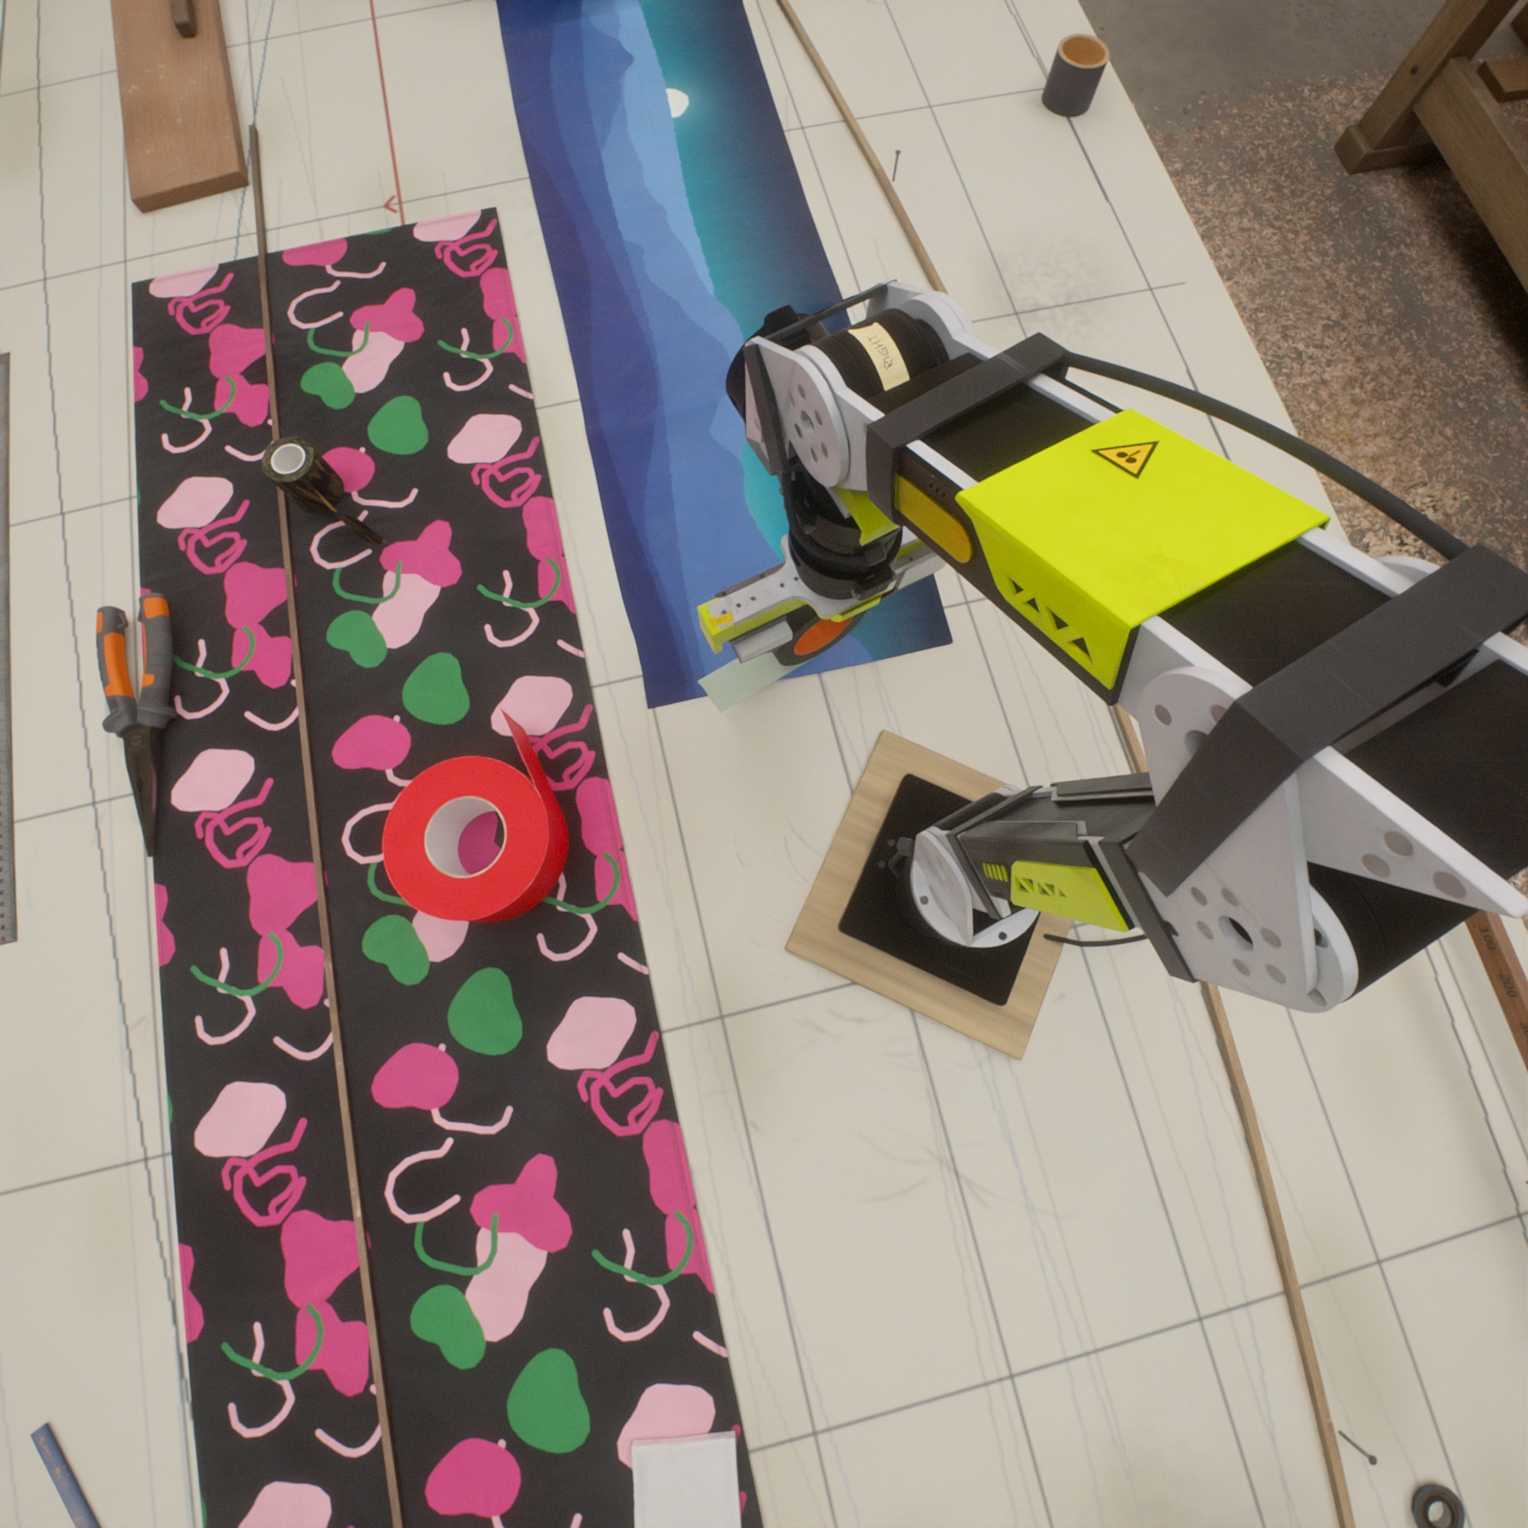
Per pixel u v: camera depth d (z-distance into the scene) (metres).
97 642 0.633
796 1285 0.542
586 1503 0.507
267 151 0.792
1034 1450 0.518
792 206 0.769
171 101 0.787
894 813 0.598
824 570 0.414
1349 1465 0.515
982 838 0.372
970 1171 0.560
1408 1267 0.544
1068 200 0.776
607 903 0.603
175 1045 0.576
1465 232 1.772
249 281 0.746
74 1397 0.523
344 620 0.659
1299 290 1.725
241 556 0.674
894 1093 0.573
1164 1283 0.542
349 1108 0.564
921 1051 0.580
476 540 0.678
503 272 0.748
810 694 0.647
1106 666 0.201
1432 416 1.646
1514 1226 0.550
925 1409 0.524
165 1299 0.538
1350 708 0.157
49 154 0.793
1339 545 0.189
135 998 0.588
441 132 0.797
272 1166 0.557
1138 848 0.232
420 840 0.554
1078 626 0.204
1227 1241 0.549
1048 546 0.208
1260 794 0.170
